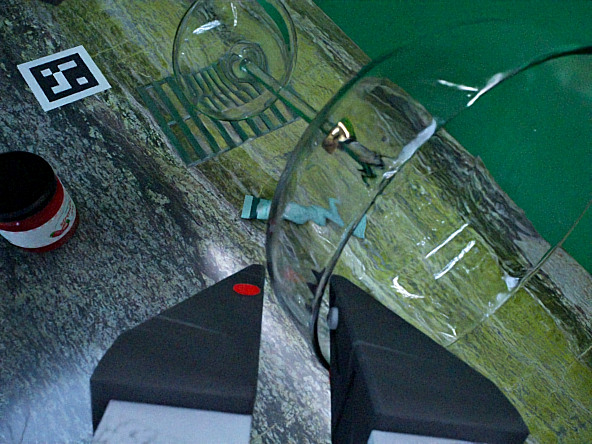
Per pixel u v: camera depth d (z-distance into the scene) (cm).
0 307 37.7
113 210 43.4
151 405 6.7
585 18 36.9
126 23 55.3
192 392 6.6
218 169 47.6
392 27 53.8
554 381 42.6
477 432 7.0
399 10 51.7
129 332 7.8
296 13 61.4
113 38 53.8
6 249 40.0
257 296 10.3
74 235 41.6
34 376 35.7
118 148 46.8
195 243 43.2
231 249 43.5
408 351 8.8
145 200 44.5
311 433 37.0
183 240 43.2
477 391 7.7
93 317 38.5
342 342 10.2
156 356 7.2
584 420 41.3
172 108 49.6
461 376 8.2
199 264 42.3
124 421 6.4
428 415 6.9
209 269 42.2
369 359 8.2
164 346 7.5
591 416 41.6
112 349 7.2
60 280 39.5
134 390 6.6
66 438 34.1
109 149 46.6
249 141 49.8
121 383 6.5
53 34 52.6
